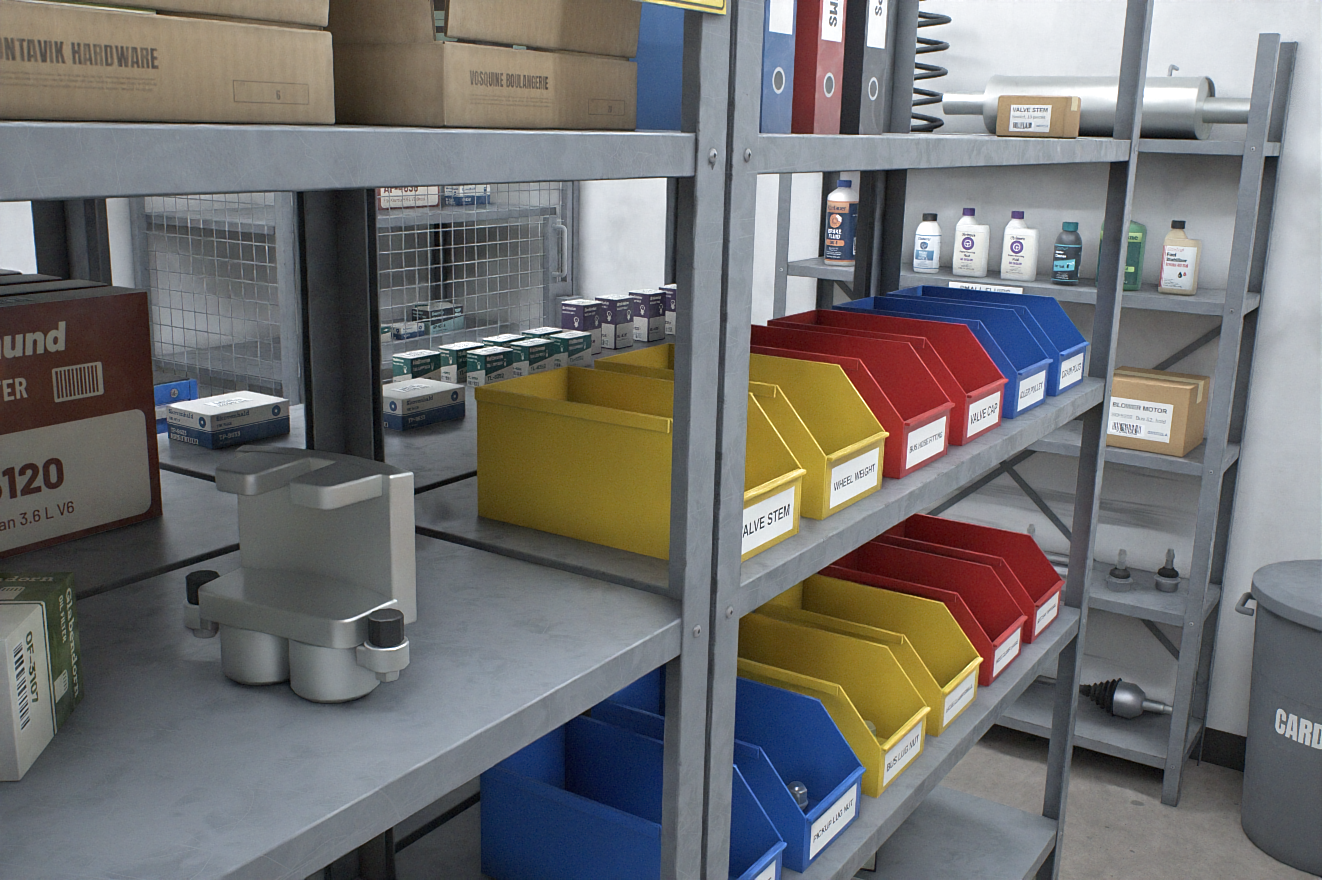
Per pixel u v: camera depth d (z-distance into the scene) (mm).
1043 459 3576
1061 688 2151
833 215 3524
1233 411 3283
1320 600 2869
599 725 1383
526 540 1166
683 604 988
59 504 1115
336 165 636
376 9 754
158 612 976
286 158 610
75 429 1117
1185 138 3077
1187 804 3267
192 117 620
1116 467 3472
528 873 1287
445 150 698
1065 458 3542
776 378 1403
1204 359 3301
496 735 816
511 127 810
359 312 1165
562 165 785
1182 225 3081
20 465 1079
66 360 1101
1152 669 3522
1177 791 3240
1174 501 3407
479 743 802
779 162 1014
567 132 785
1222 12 3130
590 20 868
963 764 3441
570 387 1319
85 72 569
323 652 821
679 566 1026
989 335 1707
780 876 1293
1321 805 2915
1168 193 3273
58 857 654
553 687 865
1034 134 1733
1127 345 3397
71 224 1371
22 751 728
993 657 1801
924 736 1602
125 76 586
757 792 1350
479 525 1205
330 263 1160
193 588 870
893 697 1613
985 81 3468
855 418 1361
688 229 964
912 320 1707
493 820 1300
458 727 805
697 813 1056
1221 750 3460
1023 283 3258
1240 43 3122
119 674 867
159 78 601
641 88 1179
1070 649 2130
